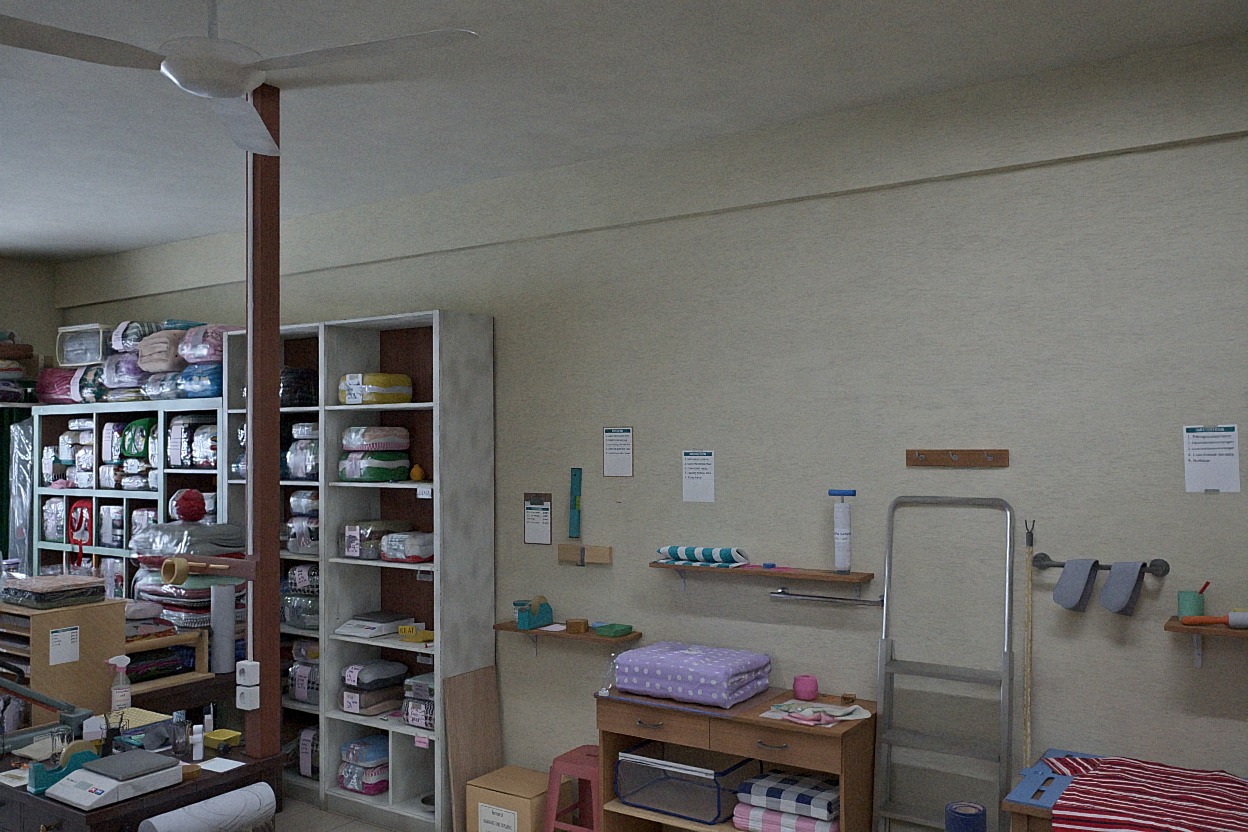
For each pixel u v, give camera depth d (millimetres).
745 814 3711
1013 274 3592
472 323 4792
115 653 4058
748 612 4147
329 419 5062
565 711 4654
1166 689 3305
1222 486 3226
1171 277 3316
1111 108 3369
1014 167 3571
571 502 4615
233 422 5499
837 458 3945
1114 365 3406
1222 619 3089
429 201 5104
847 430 3924
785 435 4068
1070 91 3441
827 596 3958
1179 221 3306
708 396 4266
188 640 4612
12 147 4277
